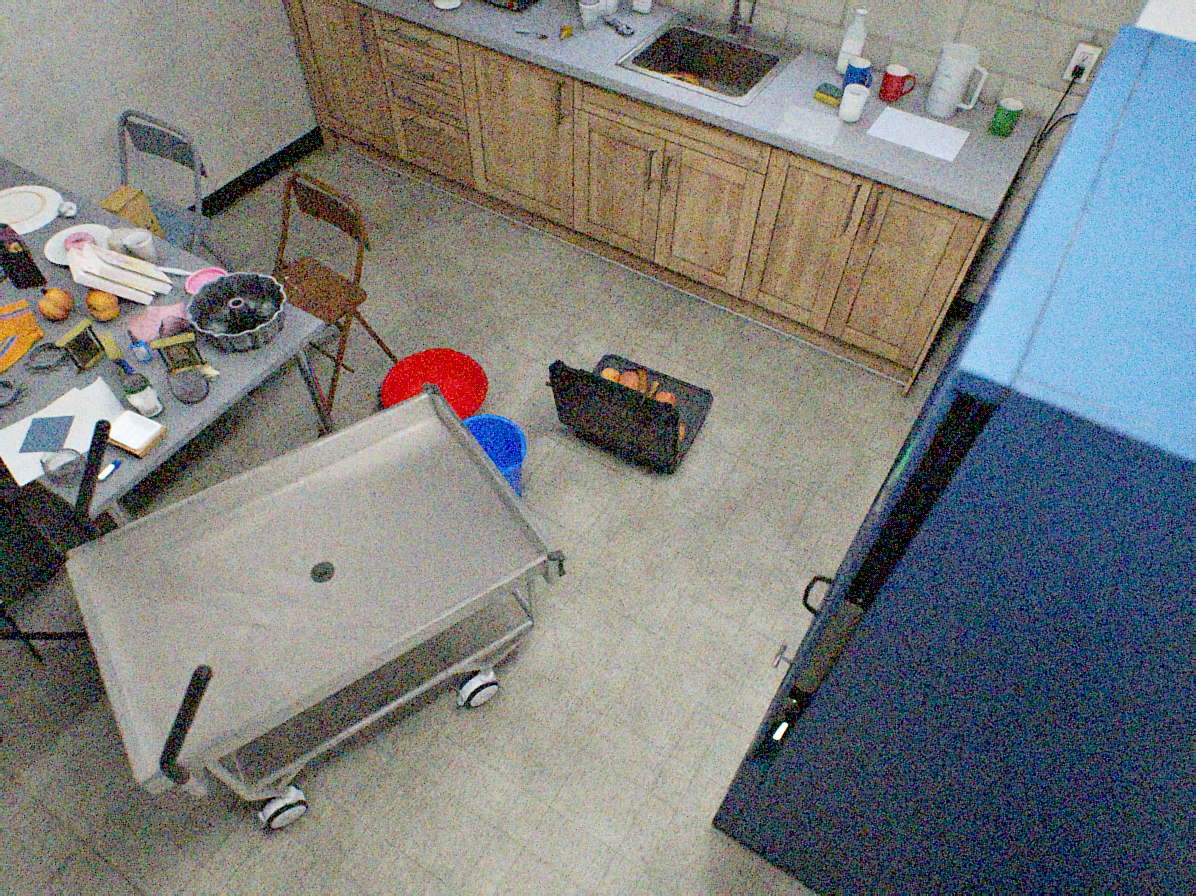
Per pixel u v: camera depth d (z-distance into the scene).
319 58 3.709
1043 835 1.278
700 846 2.185
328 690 1.677
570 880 2.126
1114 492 0.770
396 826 2.195
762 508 2.867
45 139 3.022
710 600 2.639
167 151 2.979
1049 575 0.888
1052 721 1.065
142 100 3.275
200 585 1.854
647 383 2.994
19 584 2.109
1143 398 0.747
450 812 2.220
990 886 1.510
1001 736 1.152
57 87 2.980
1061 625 0.932
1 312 2.314
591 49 3.019
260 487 1.983
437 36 3.249
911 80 2.942
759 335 3.407
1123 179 0.965
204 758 1.577
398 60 3.453
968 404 1.015
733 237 3.140
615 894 2.109
